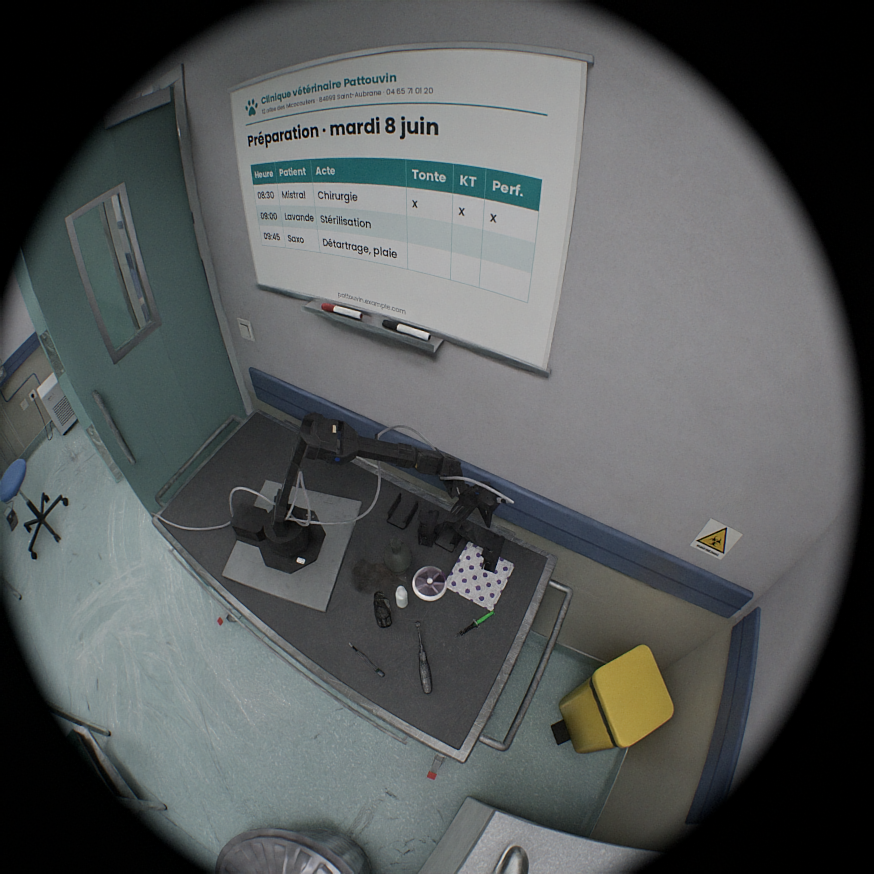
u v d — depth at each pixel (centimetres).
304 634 96.8
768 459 63.0
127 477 123.6
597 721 112.5
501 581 107.0
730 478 72.0
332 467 133.4
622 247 59.6
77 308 83.5
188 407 144.0
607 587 119.3
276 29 54.3
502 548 113.9
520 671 161.7
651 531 95.3
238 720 142.1
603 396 81.1
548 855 51.4
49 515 203.9
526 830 56.4
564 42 39.1
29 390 226.8
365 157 71.4
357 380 121.2
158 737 127.7
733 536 79.2
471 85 51.7
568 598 104.2
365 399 124.9
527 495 110.1
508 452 107.0
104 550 192.1
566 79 43.4
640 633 125.3
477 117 55.8
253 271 114.2
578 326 74.6
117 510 212.6
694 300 57.0
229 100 73.5
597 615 132.1
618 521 100.0
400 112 61.1
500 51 44.7
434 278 84.0
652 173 47.7
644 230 55.2
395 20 47.1
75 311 83.2
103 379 102.4
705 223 47.3
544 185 59.0
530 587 105.7
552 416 92.0
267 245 102.2
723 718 69.6
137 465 127.1
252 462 134.7
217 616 175.1
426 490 130.7
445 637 97.2
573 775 126.7
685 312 59.5
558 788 123.6
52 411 239.1
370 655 93.9
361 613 101.4
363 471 132.4
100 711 126.9
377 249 86.2
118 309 187.7
